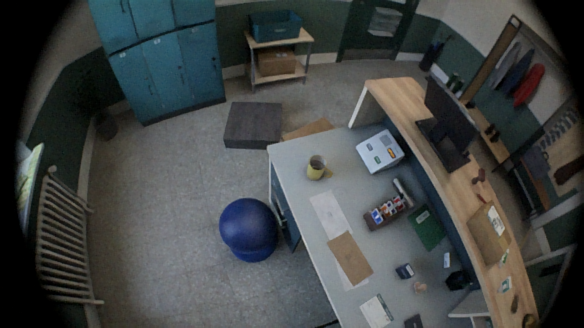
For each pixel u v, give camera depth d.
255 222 1.179
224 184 1.766
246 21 1.889
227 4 1.630
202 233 1.542
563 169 1.300
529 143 1.860
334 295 0.792
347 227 0.943
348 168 1.095
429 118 0.870
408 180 1.105
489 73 2.164
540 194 1.619
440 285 0.831
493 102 2.297
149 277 1.288
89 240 1.282
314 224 0.935
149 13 1.056
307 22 2.151
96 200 1.479
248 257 1.439
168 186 1.683
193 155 1.861
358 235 0.931
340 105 2.378
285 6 1.887
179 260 1.408
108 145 1.782
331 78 2.611
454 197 0.695
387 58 3.080
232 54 2.173
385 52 2.951
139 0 0.923
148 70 1.454
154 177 1.702
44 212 0.757
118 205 1.511
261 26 1.669
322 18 2.158
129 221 1.468
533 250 1.708
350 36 2.515
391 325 0.733
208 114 2.111
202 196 1.688
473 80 2.163
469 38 2.254
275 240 1.540
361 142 1.188
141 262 1.330
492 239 0.546
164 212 1.569
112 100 1.827
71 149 1.316
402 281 0.838
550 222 1.596
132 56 1.261
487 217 0.588
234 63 2.287
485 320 0.580
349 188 1.041
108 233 1.368
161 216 1.548
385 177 1.096
